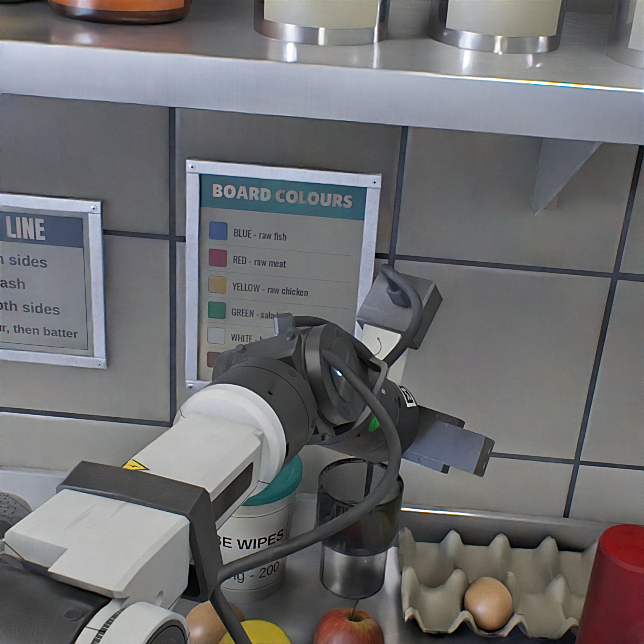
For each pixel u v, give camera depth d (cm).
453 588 95.8
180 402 101.0
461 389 98.1
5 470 104.2
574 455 100.6
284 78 58.8
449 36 65.5
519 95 58.3
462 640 93.4
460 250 91.9
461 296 93.9
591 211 89.4
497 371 97.0
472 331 95.4
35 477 104.1
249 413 48.9
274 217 91.2
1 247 94.4
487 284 93.2
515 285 93.0
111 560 36.7
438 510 102.7
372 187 89.0
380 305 67.0
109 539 37.9
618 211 89.2
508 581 95.8
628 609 72.9
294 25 62.9
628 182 88.1
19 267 95.2
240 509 90.3
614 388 96.9
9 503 91.9
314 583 99.1
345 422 57.0
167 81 59.4
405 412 66.3
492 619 91.2
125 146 89.8
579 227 90.1
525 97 58.3
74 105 88.5
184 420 48.9
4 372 101.0
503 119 59.0
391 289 64.8
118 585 35.7
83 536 37.9
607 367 96.0
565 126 58.9
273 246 92.4
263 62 58.5
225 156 89.5
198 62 58.7
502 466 101.6
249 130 88.3
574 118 58.6
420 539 104.2
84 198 91.9
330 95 59.0
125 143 89.6
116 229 93.4
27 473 104.0
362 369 60.9
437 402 98.9
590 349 95.3
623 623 73.5
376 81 58.5
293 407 51.6
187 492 41.5
